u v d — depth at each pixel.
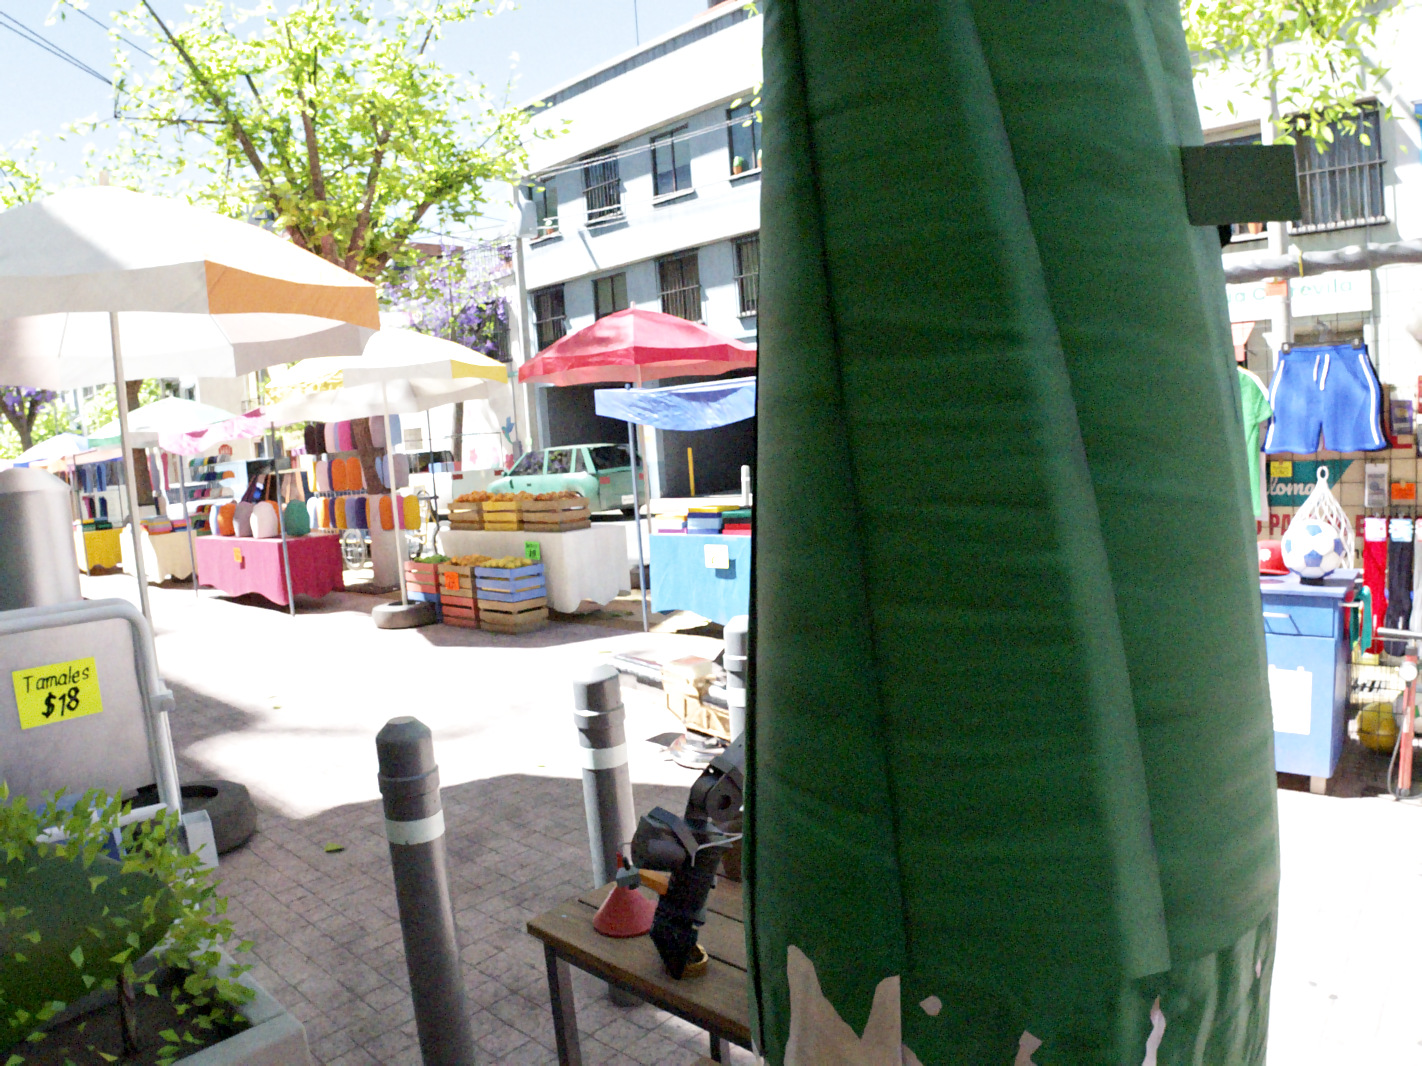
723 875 1.693
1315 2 3.112
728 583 6.657
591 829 2.333
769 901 0.402
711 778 1.366
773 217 0.381
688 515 6.889
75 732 3.364
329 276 3.223
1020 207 0.314
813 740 0.368
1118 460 0.316
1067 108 0.312
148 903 1.373
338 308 3.176
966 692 0.327
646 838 1.307
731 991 1.315
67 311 2.472
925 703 0.335
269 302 2.870
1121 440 0.317
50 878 1.398
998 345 0.317
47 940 1.348
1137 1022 0.324
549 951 1.548
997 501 0.320
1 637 3.169
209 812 3.446
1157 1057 0.329
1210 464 0.328
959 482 0.325
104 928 1.417
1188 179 0.326
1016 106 0.314
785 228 0.371
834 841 0.360
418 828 1.887
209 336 4.282
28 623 2.006
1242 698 0.337
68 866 1.435
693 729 4.275
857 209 0.341
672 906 1.338
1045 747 0.320
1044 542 0.317
